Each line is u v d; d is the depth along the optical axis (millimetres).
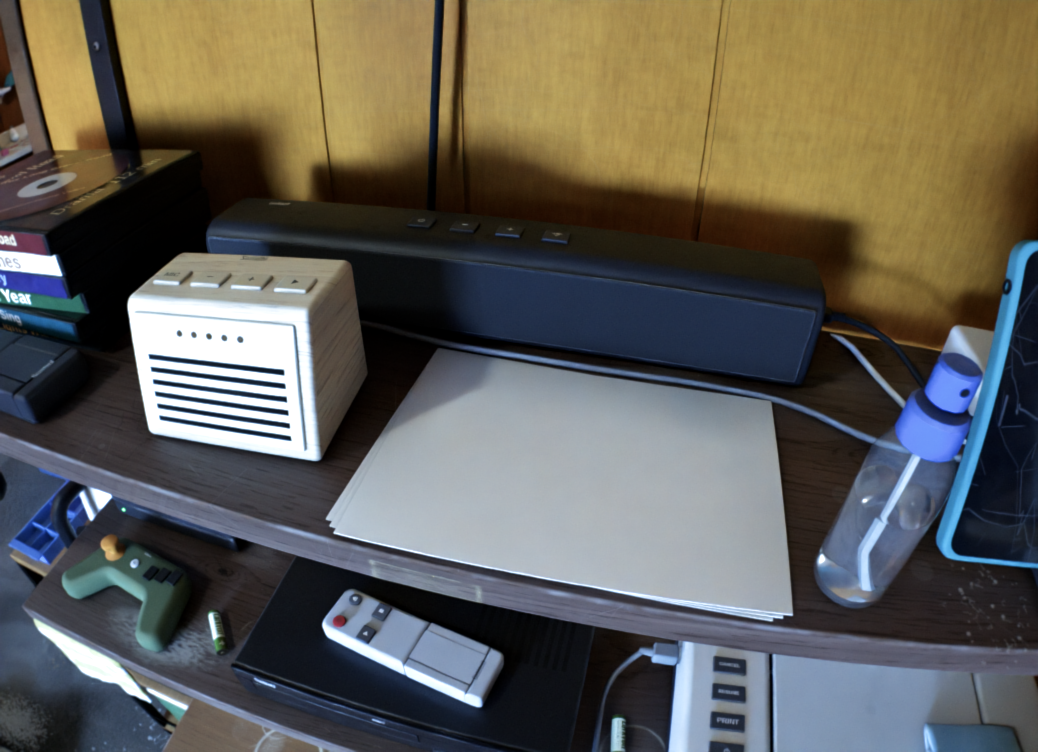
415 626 442
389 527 246
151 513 567
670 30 323
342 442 287
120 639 474
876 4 283
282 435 266
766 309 292
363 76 379
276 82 394
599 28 331
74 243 307
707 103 342
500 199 410
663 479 269
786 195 361
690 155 363
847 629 208
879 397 318
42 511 917
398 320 350
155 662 461
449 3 341
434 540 241
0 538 1795
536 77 357
